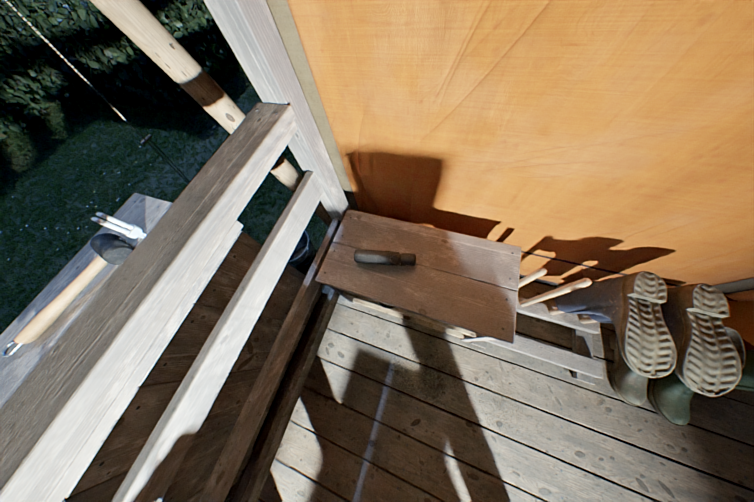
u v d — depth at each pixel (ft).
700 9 0.943
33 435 0.796
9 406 0.853
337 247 2.666
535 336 3.395
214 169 1.313
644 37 1.059
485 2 1.127
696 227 1.858
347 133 2.196
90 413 0.925
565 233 2.449
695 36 1.008
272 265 1.890
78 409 0.859
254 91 7.684
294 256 4.571
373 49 1.475
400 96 1.690
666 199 1.726
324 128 2.233
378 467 2.983
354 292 2.396
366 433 3.150
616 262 2.610
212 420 2.249
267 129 1.418
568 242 2.568
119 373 0.987
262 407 2.286
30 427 0.809
